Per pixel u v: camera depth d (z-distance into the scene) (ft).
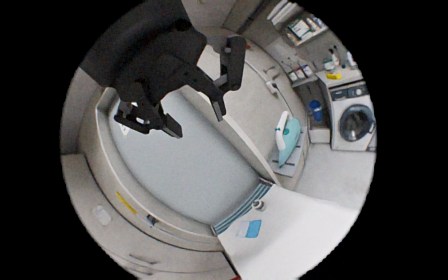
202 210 1.014
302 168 2.252
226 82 0.222
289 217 0.343
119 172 0.431
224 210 1.121
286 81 1.987
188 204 0.958
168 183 0.895
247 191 1.239
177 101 0.936
